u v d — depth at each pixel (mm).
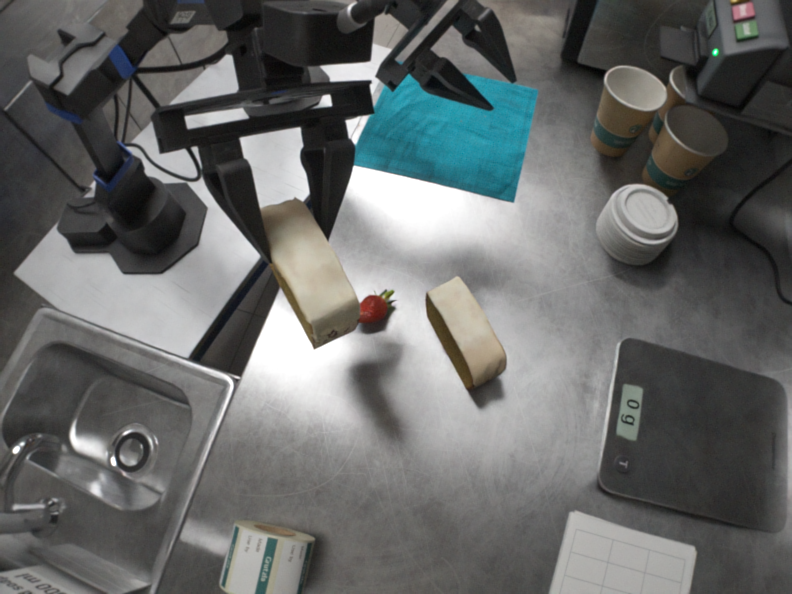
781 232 586
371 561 434
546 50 741
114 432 632
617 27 627
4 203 1083
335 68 988
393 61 403
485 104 439
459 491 461
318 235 324
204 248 798
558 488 459
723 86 426
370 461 475
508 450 477
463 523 448
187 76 1675
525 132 657
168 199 755
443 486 463
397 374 513
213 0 243
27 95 1058
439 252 576
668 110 534
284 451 480
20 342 561
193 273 777
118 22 1260
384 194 613
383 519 451
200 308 750
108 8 1208
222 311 753
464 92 424
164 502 481
